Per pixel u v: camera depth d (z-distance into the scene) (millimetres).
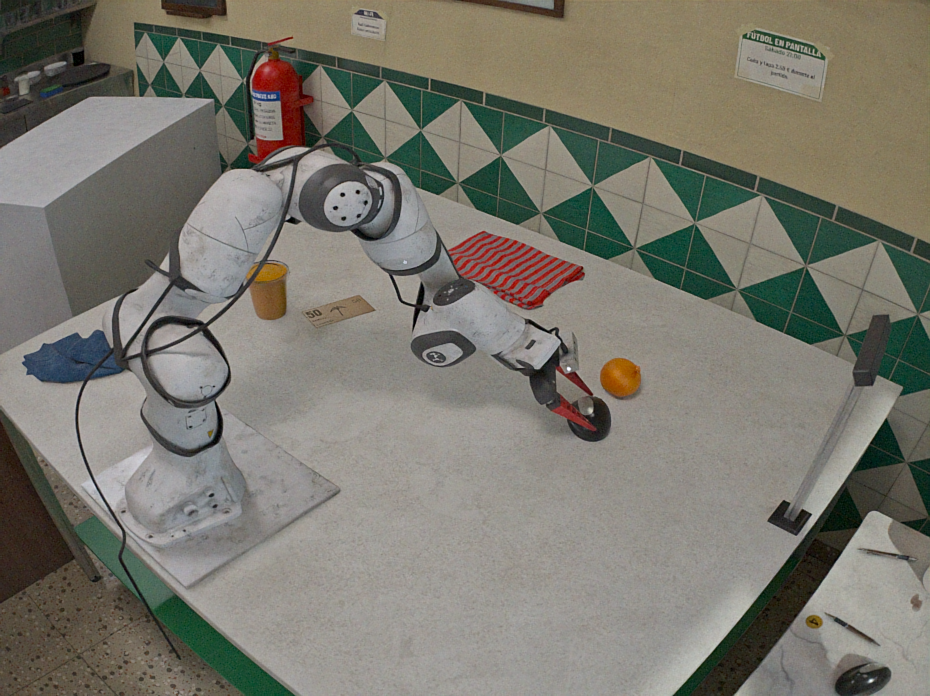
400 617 1141
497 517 1312
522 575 1214
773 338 1749
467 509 1325
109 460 1373
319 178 1035
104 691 1794
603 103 1974
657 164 1971
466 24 2102
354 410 1516
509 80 2121
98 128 2628
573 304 1830
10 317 2499
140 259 2683
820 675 1182
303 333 1709
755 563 1232
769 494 1360
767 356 1693
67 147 2490
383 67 2391
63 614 1992
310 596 1164
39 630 1926
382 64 2386
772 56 1606
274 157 1128
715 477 1395
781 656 1225
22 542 1976
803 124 1654
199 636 1759
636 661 1082
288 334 1705
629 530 1293
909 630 1242
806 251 1822
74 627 1960
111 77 3302
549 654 1093
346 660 1073
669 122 1882
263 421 1481
